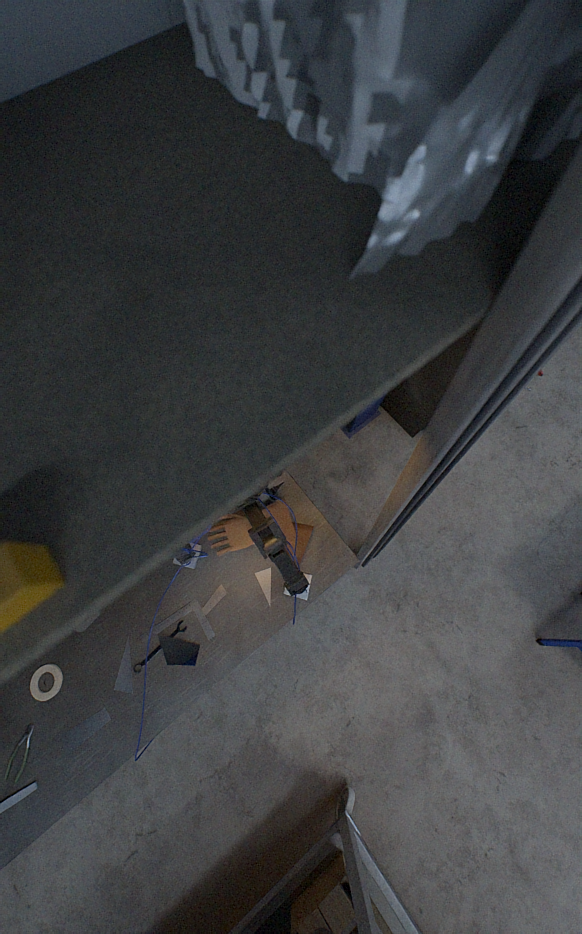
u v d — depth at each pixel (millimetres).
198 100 436
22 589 210
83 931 1689
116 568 250
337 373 297
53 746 1204
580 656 1995
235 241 353
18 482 274
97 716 1227
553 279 261
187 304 328
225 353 308
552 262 255
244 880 1729
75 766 1182
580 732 1877
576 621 2055
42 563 238
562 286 262
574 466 2366
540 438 2442
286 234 353
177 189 382
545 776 1821
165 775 1882
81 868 1767
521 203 355
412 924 1483
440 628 2069
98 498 268
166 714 1223
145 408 292
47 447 284
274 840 1776
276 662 2042
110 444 282
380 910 1501
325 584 1346
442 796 1809
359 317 315
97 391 300
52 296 337
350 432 2506
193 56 470
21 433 289
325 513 2323
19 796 1154
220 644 1290
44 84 461
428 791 1818
